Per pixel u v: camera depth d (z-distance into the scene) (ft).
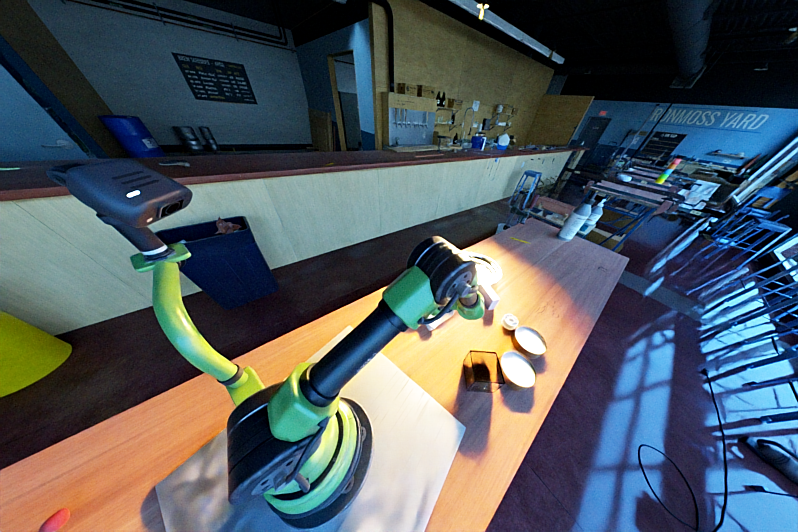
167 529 0.995
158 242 1.023
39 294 4.332
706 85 23.449
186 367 4.566
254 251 5.366
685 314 7.531
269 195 6.250
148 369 4.464
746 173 23.188
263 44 18.353
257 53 18.549
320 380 0.608
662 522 3.413
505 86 18.919
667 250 11.657
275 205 6.221
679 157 25.885
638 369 5.589
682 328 6.959
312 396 0.591
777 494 3.672
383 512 1.100
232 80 18.480
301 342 1.841
